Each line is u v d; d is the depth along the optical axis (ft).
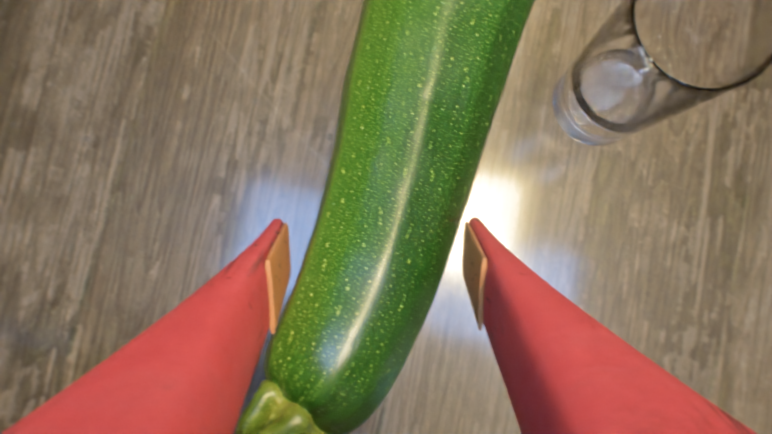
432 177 0.471
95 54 1.346
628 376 0.265
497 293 0.386
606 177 1.344
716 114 1.361
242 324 0.346
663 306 1.322
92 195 1.319
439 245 0.476
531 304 0.341
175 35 1.353
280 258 0.458
